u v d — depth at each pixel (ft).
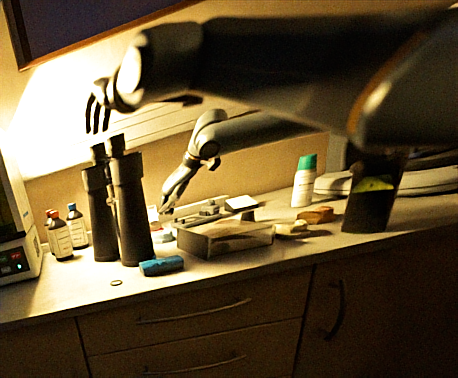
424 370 2.132
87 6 3.257
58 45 3.436
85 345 2.180
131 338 2.126
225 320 2.010
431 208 1.789
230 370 2.227
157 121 2.983
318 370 2.183
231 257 1.960
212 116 1.911
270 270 1.742
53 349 2.215
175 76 0.971
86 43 2.823
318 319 1.968
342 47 0.604
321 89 0.659
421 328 1.961
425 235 1.596
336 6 2.635
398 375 2.167
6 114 3.181
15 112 3.167
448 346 2.020
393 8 2.622
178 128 3.003
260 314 1.972
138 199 2.097
